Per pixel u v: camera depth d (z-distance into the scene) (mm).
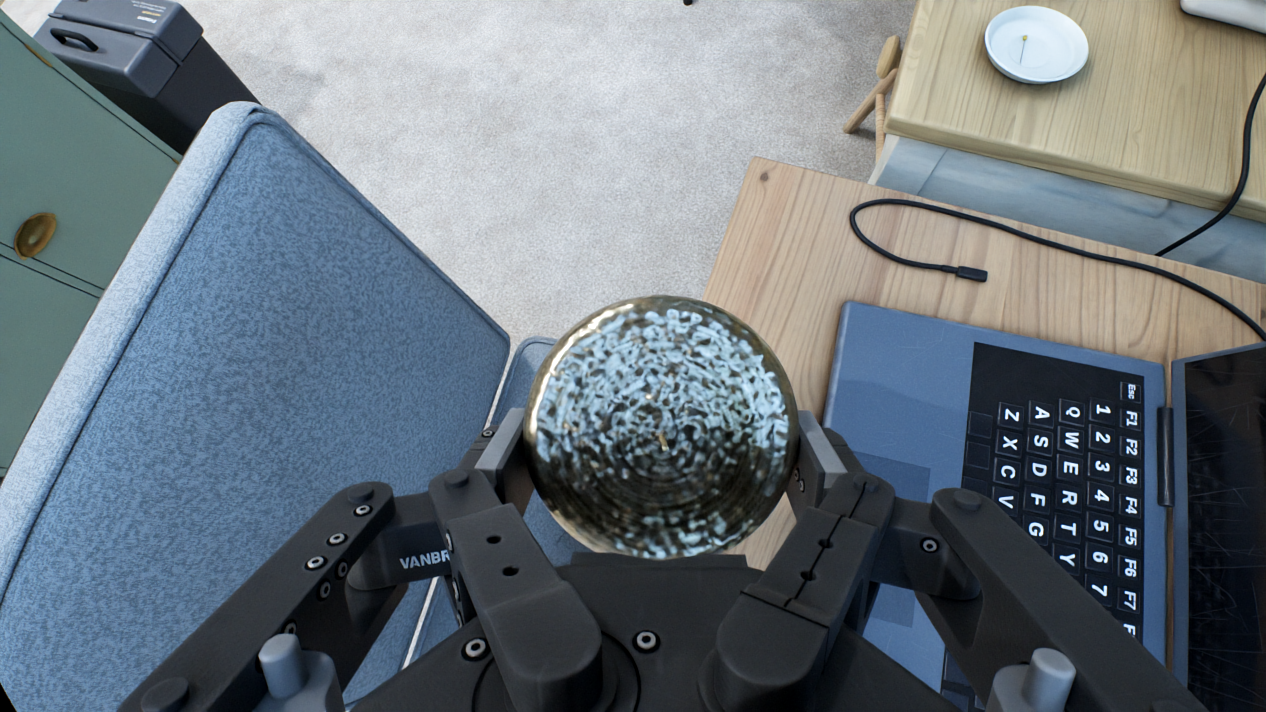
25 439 267
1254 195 427
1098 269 417
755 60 1437
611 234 1302
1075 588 87
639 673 74
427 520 114
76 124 1044
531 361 729
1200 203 446
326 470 436
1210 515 321
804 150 1338
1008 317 410
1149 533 343
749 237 447
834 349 405
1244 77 462
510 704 69
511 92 1461
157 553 312
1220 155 440
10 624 251
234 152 326
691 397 136
